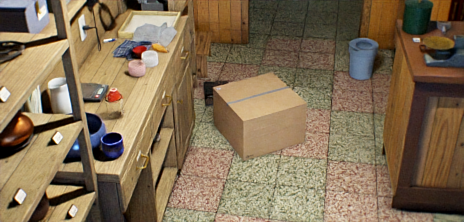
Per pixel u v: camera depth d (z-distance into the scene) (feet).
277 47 16.615
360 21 16.300
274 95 12.413
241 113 11.844
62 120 6.798
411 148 9.922
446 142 9.849
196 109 13.877
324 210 10.806
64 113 8.364
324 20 18.160
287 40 16.992
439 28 10.469
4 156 6.220
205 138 12.850
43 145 6.378
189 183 11.544
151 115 8.883
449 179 10.253
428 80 9.132
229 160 12.156
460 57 9.161
